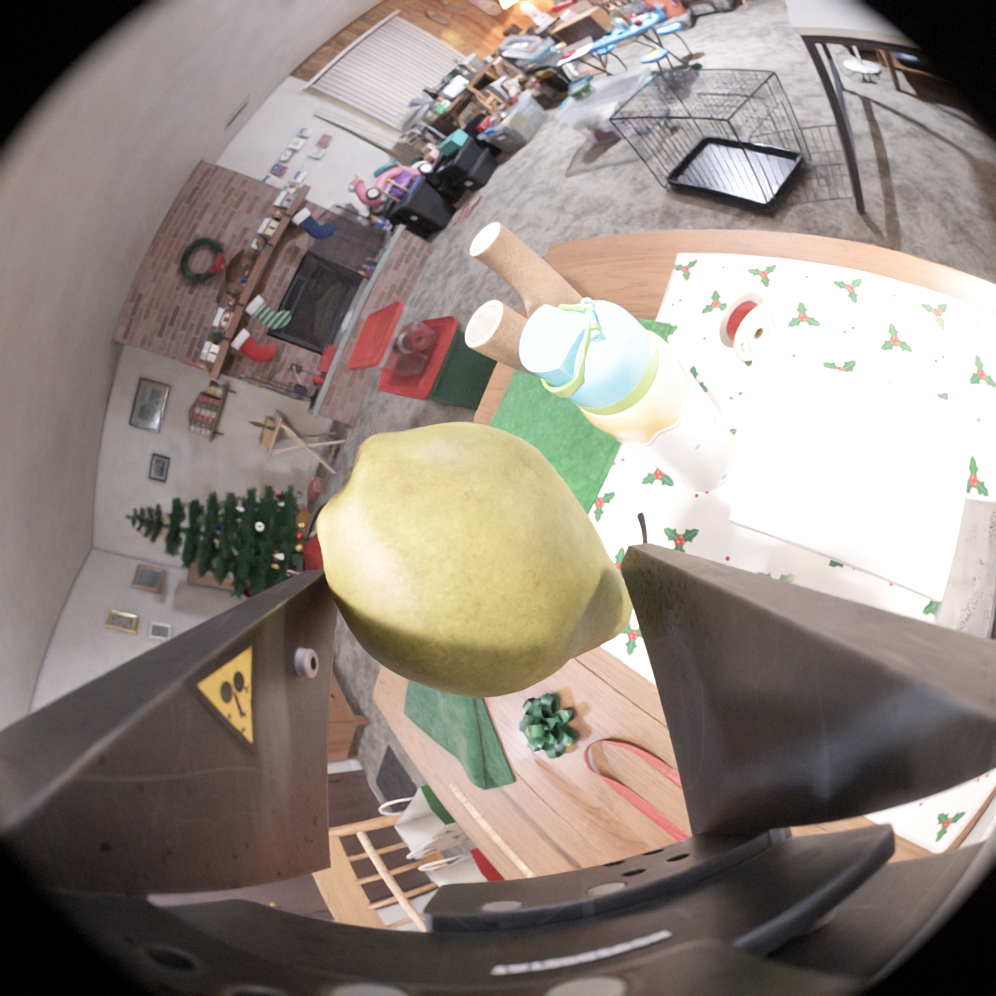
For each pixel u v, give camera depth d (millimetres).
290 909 870
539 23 2034
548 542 78
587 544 95
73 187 408
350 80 2062
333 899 463
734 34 887
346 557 73
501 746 462
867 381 197
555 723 404
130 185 874
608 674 387
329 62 1838
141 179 946
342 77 1991
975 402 143
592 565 93
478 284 2260
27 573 955
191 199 1727
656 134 1398
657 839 280
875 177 563
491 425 613
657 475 399
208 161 1733
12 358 543
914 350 197
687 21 1210
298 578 82
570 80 2141
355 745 2235
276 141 2127
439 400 1940
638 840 294
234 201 1989
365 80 2149
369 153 2744
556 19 1825
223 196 1903
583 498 460
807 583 264
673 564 74
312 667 66
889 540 174
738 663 50
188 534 2241
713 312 374
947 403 140
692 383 236
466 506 74
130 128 493
